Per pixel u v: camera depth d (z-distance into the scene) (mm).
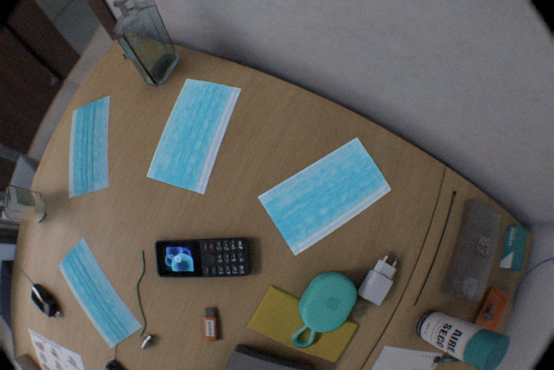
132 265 341
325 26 284
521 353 232
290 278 348
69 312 316
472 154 356
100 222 350
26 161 879
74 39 1280
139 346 316
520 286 349
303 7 266
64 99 1184
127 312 326
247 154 377
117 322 320
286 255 354
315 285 317
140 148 373
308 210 363
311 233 359
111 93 390
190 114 382
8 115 817
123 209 355
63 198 353
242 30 357
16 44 621
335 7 245
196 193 364
